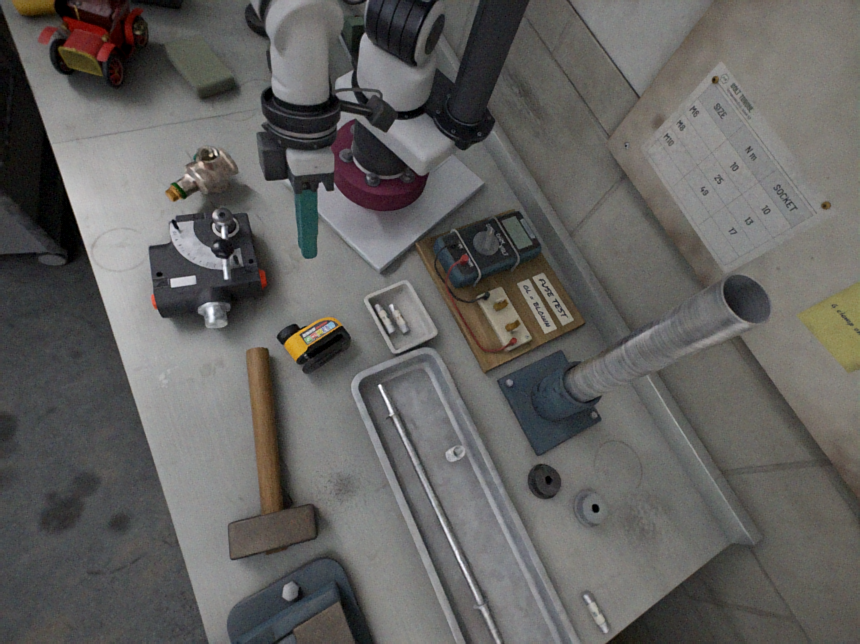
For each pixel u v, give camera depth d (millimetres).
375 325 754
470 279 773
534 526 690
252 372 655
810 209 495
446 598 602
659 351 490
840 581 637
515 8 520
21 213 1297
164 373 657
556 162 826
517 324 771
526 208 907
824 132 464
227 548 596
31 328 1463
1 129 1265
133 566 1294
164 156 786
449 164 895
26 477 1319
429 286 803
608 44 657
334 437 675
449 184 876
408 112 675
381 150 735
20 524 1278
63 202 1635
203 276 666
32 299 1495
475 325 778
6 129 1247
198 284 660
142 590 1279
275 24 361
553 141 815
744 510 725
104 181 746
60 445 1363
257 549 566
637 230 723
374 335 748
